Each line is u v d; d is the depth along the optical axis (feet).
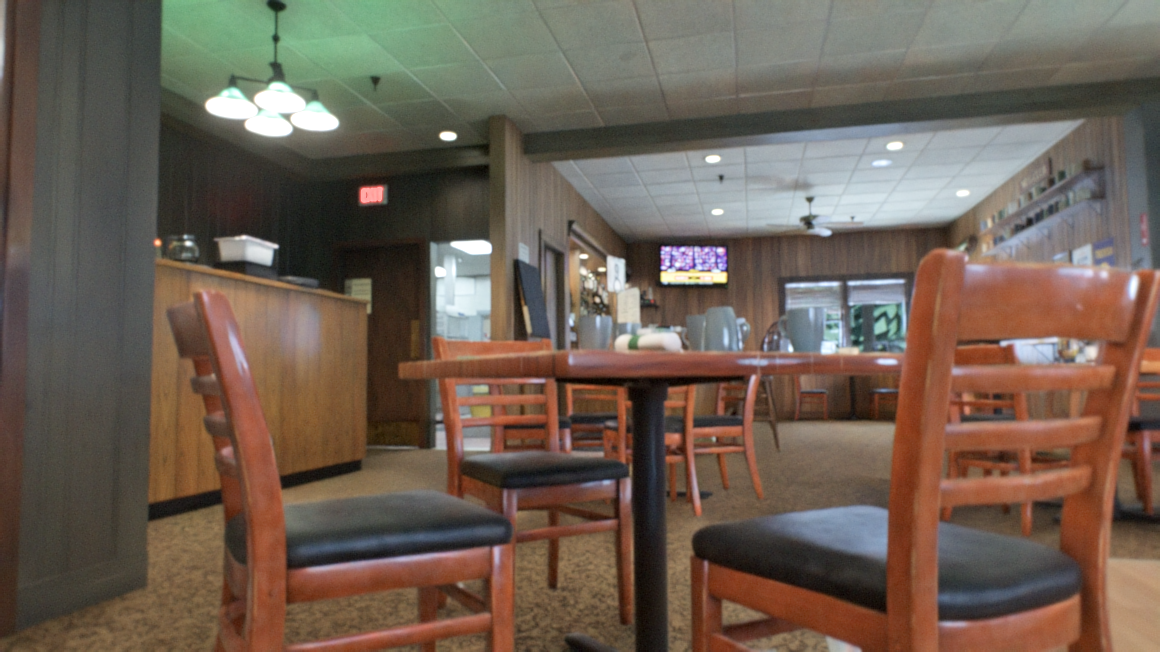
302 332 16.705
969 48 17.724
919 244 39.431
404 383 25.585
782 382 40.611
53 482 7.457
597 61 18.244
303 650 3.793
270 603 3.695
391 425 25.594
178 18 15.871
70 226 7.719
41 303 7.380
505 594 4.276
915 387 2.763
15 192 7.091
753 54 17.935
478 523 4.261
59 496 7.518
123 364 8.324
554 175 27.208
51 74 7.551
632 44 17.327
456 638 6.725
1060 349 12.546
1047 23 16.499
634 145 22.706
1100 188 21.960
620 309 14.874
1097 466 3.320
